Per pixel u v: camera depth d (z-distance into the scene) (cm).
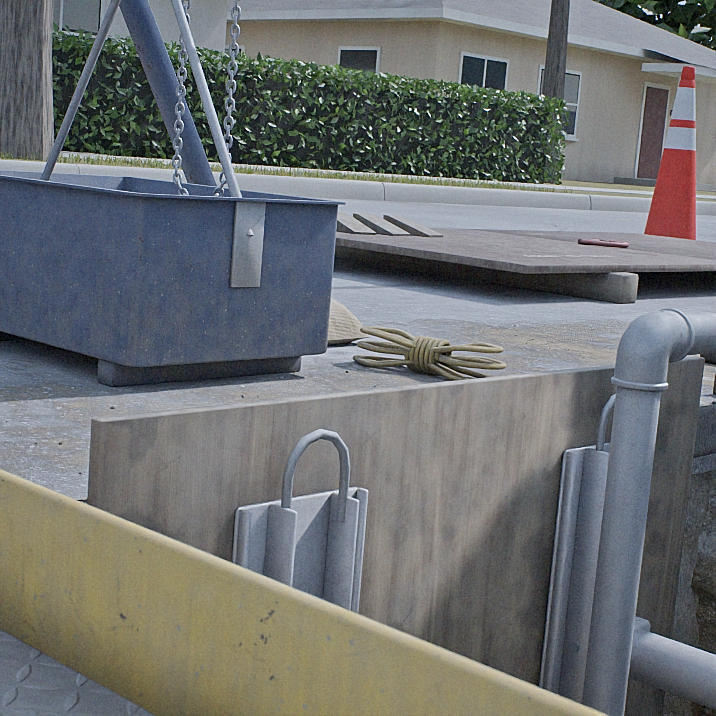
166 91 306.6
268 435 156.3
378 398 169.0
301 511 161.2
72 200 209.5
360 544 167.6
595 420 205.5
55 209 212.9
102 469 139.9
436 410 177.6
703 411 233.4
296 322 224.2
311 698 67.7
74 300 210.5
